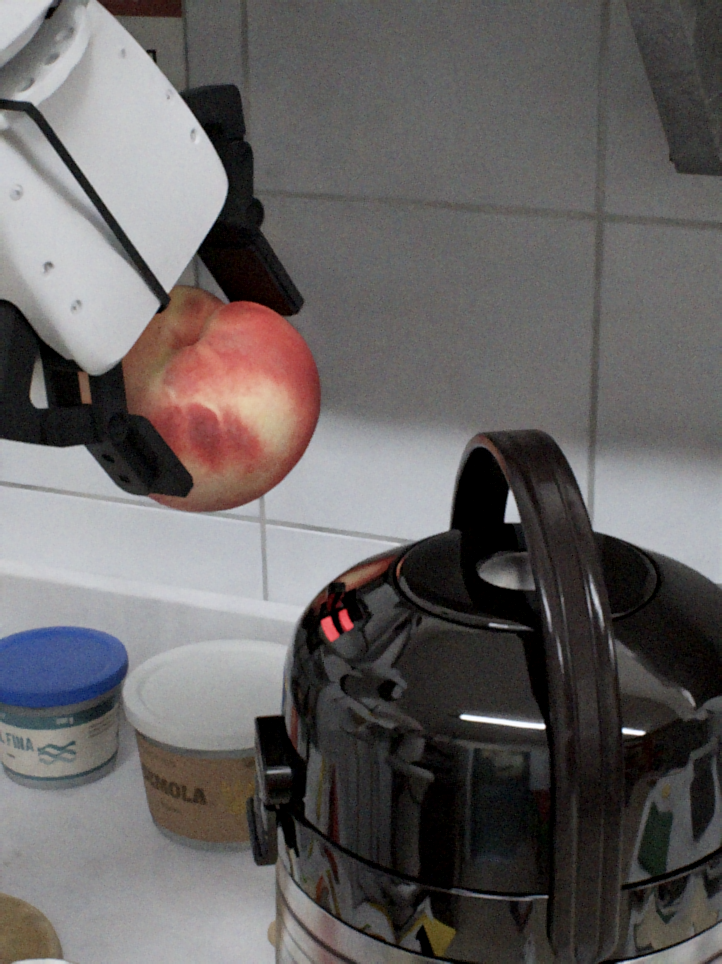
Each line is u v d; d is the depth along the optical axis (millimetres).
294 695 496
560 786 444
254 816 529
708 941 485
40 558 1142
